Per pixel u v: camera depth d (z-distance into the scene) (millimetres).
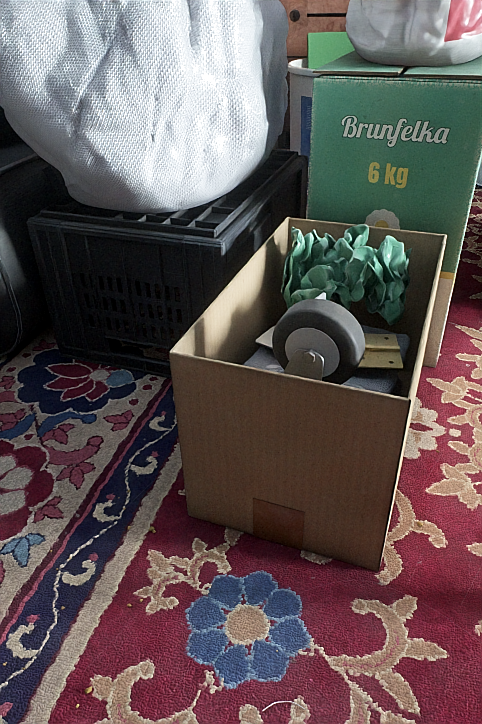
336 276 626
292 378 413
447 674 426
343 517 474
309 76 1348
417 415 675
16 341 764
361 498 455
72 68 538
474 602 474
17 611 476
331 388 405
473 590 483
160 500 574
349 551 496
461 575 495
